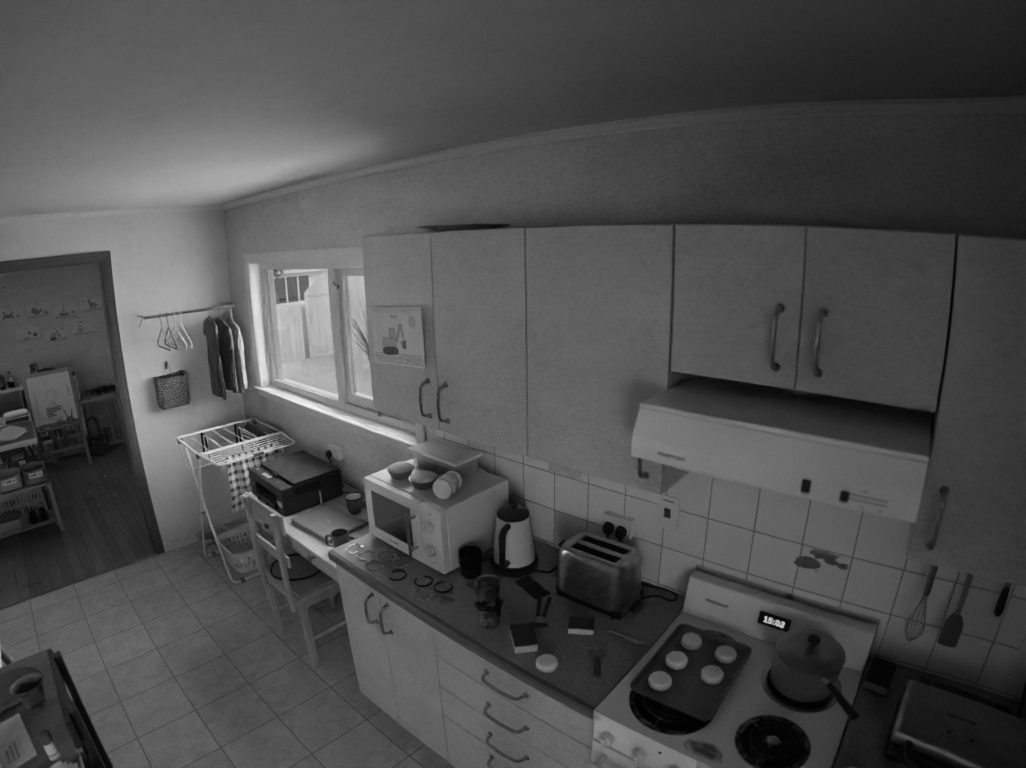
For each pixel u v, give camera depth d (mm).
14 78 762
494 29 858
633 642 1556
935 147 1068
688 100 1307
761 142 1348
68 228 2810
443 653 1740
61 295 5852
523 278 1546
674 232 1241
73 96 902
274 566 2712
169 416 3518
